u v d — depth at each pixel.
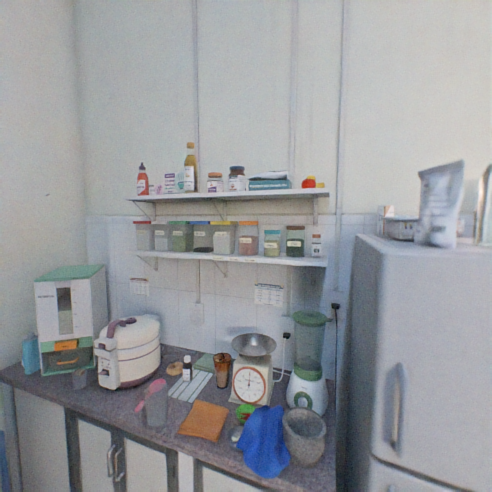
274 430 0.880
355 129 1.103
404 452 0.491
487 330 0.458
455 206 0.558
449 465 0.500
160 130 1.468
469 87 0.951
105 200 1.675
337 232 1.146
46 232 1.513
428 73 0.992
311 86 1.151
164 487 0.979
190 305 1.448
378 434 0.553
